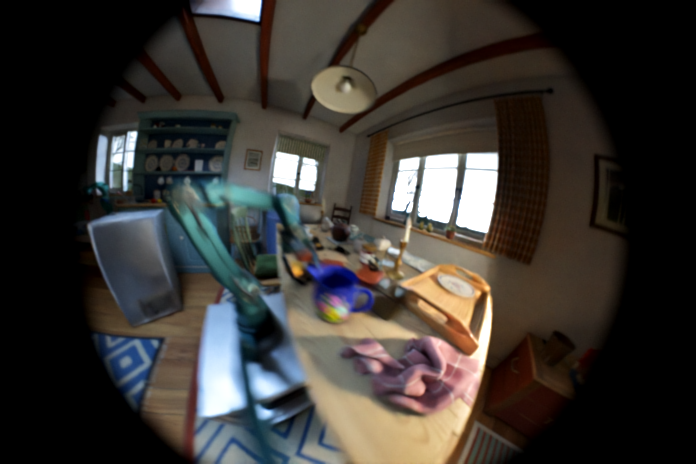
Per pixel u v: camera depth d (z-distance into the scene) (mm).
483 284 407
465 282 465
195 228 120
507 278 537
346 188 2369
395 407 96
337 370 156
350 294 244
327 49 517
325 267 297
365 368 154
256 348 195
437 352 139
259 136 1341
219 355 171
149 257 316
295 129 1575
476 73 384
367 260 580
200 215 124
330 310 229
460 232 1023
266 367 202
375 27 303
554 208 274
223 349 192
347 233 852
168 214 670
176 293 504
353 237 1065
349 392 121
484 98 450
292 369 220
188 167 895
